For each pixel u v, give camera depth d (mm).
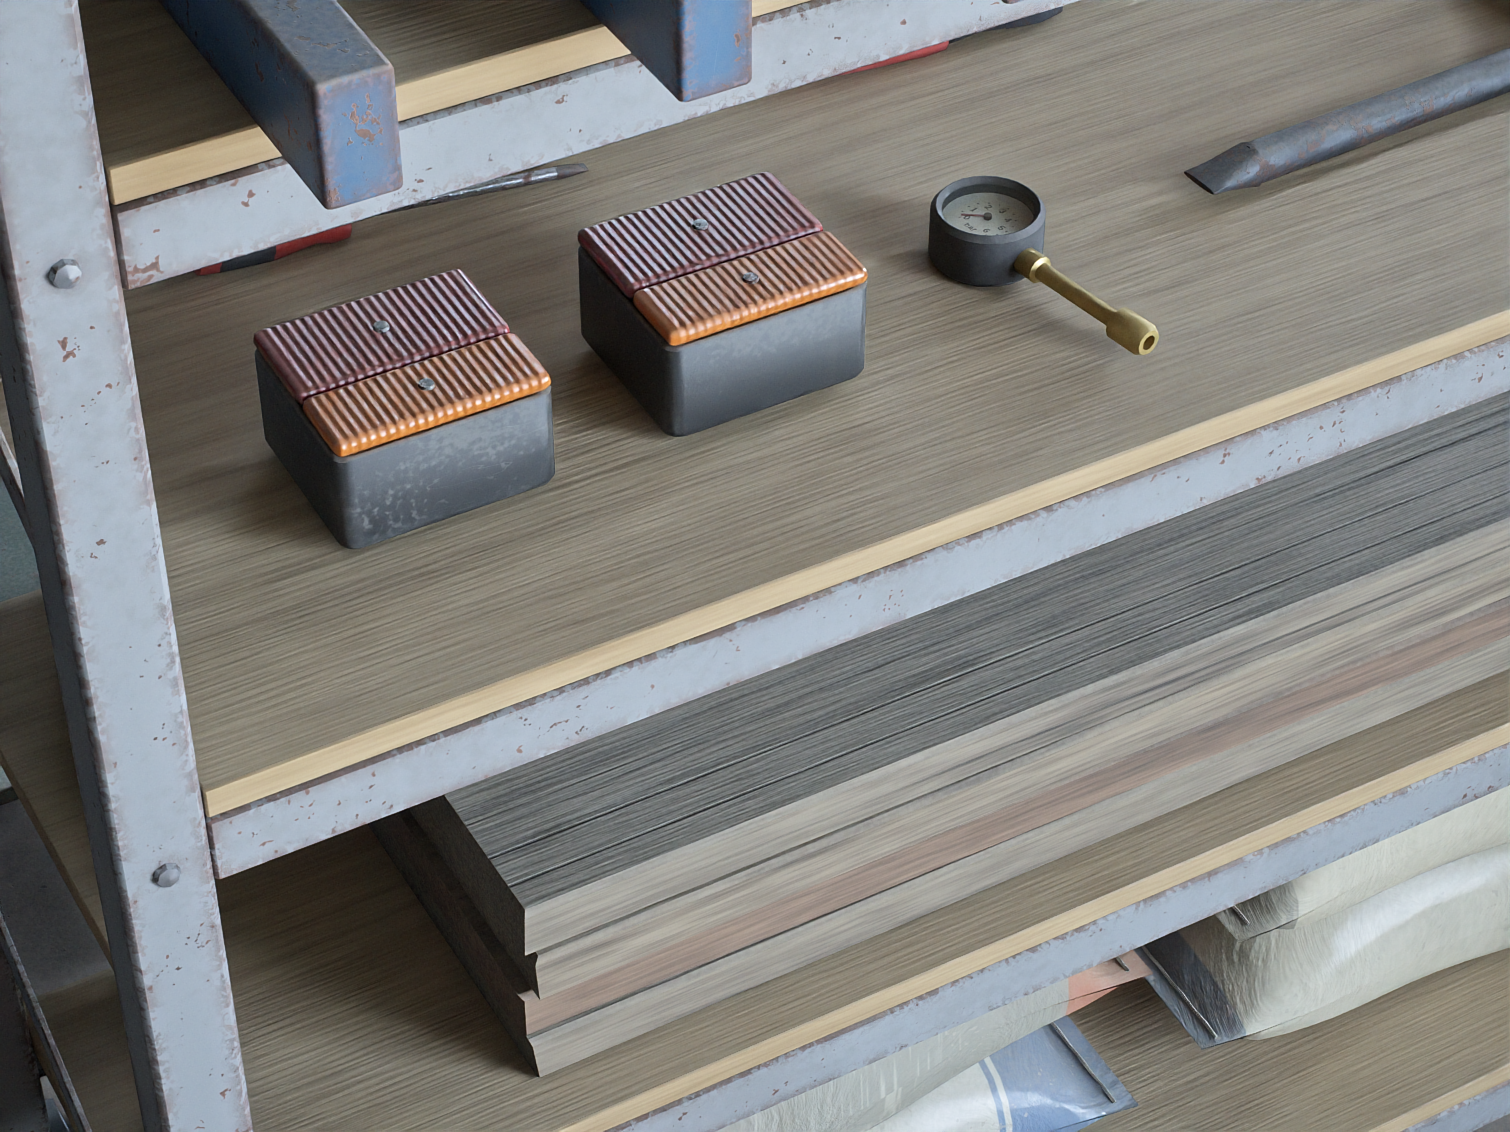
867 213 1617
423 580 1408
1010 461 1470
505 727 1376
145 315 1552
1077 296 1538
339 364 1417
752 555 1421
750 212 1504
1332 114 1647
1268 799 1732
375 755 1349
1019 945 1666
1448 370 1558
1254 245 1597
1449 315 1554
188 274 1577
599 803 1560
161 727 1276
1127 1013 2040
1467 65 1681
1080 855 1701
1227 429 1502
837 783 1570
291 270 1580
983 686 1622
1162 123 1678
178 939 1352
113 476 1191
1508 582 1752
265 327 1545
